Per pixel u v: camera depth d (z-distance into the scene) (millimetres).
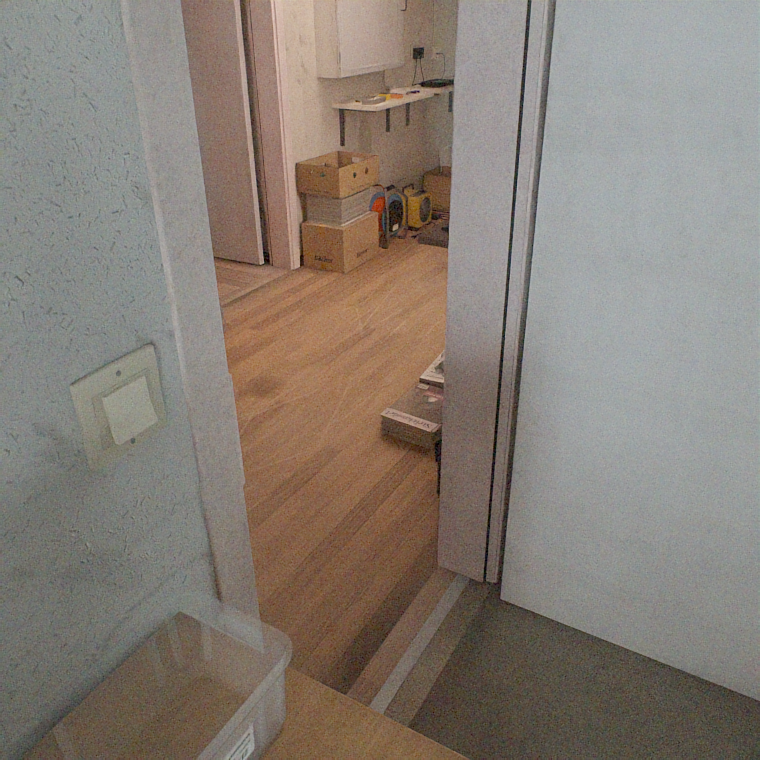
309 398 2815
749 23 1082
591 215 1325
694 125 1177
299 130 3884
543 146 1316
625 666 1686
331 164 4171
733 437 1366
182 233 625
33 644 597
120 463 636
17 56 471
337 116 4161
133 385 608
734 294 1256
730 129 1153
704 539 1489
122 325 601
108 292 580
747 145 1151
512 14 1284
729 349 1300
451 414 1739
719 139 1167
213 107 3852
